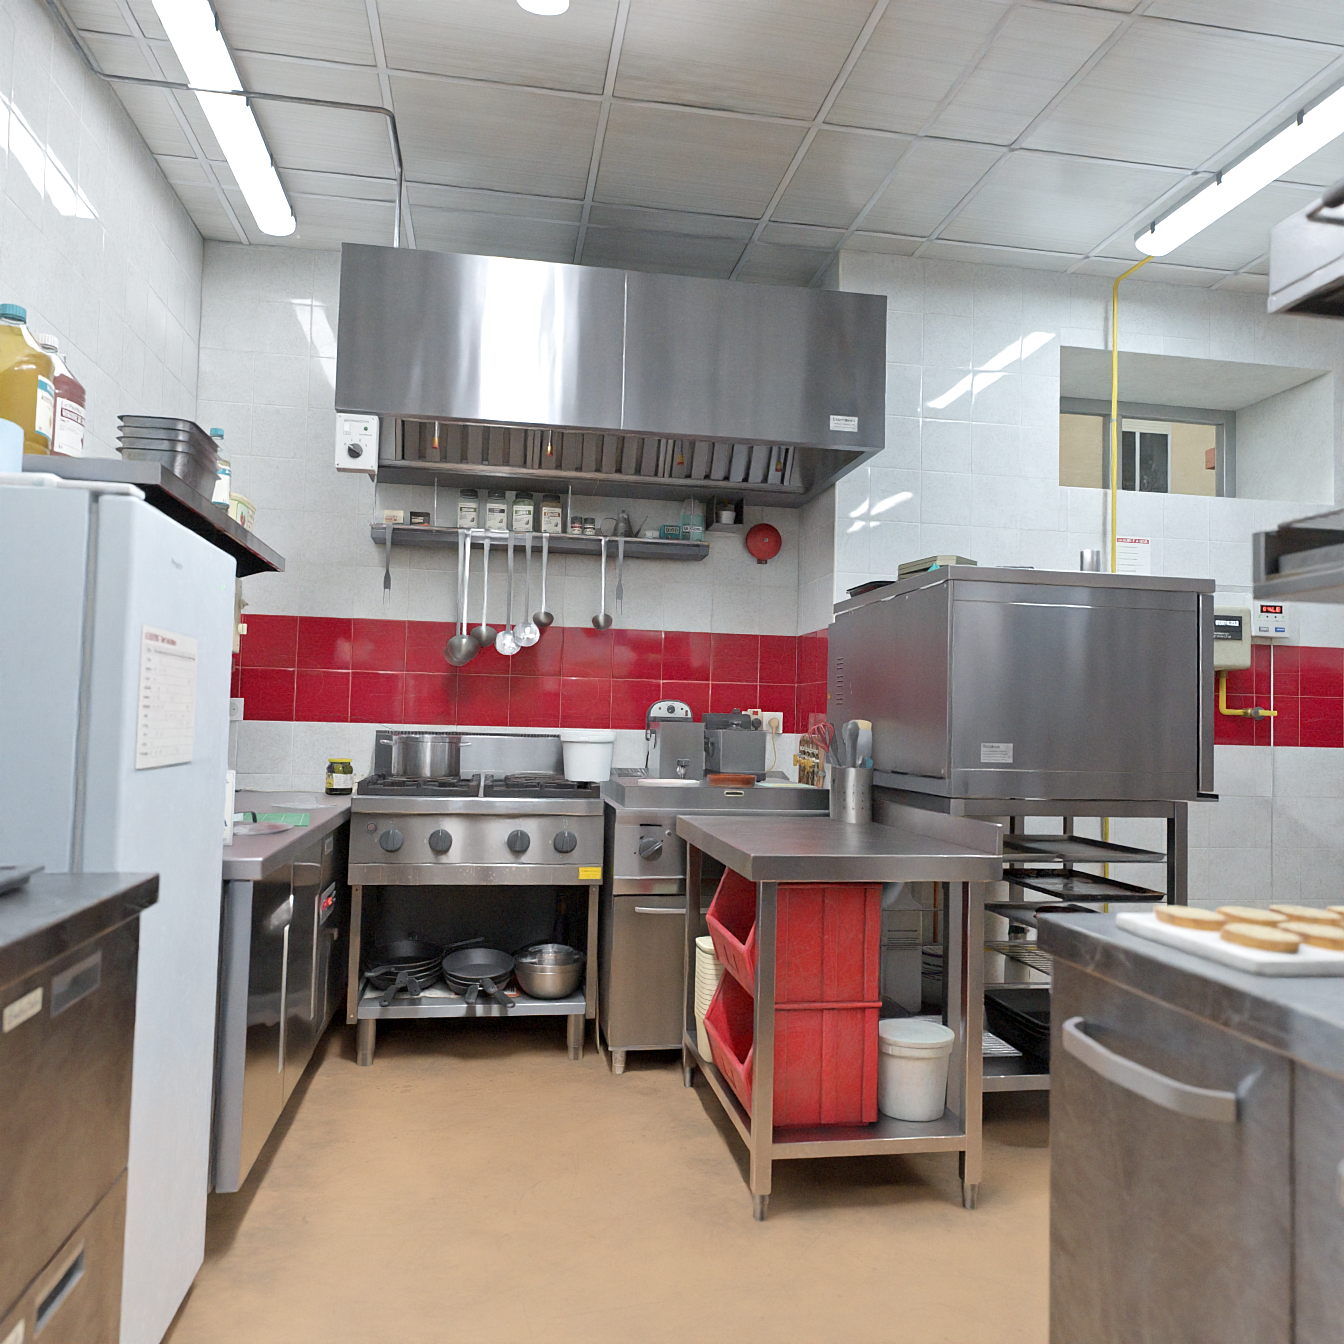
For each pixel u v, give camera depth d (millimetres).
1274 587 1279
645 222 3811
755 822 3157
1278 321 4293
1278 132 3107
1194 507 4191
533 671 4190
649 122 3176
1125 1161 1138
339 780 3862
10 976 1005
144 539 1556
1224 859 4145
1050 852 2982
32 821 1481
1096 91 2966
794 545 4397
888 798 3291
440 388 3187
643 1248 2237
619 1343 1892
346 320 3149
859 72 2907
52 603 1498
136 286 3327
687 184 3535
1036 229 3788
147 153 3386
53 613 1498
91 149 2934
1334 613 4278
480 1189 2497
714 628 4323
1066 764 2886
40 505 1501
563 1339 1900
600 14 2698
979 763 2843
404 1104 3033
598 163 3412
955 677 2842
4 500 1493
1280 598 1291
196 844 1889
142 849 1595
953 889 2825
